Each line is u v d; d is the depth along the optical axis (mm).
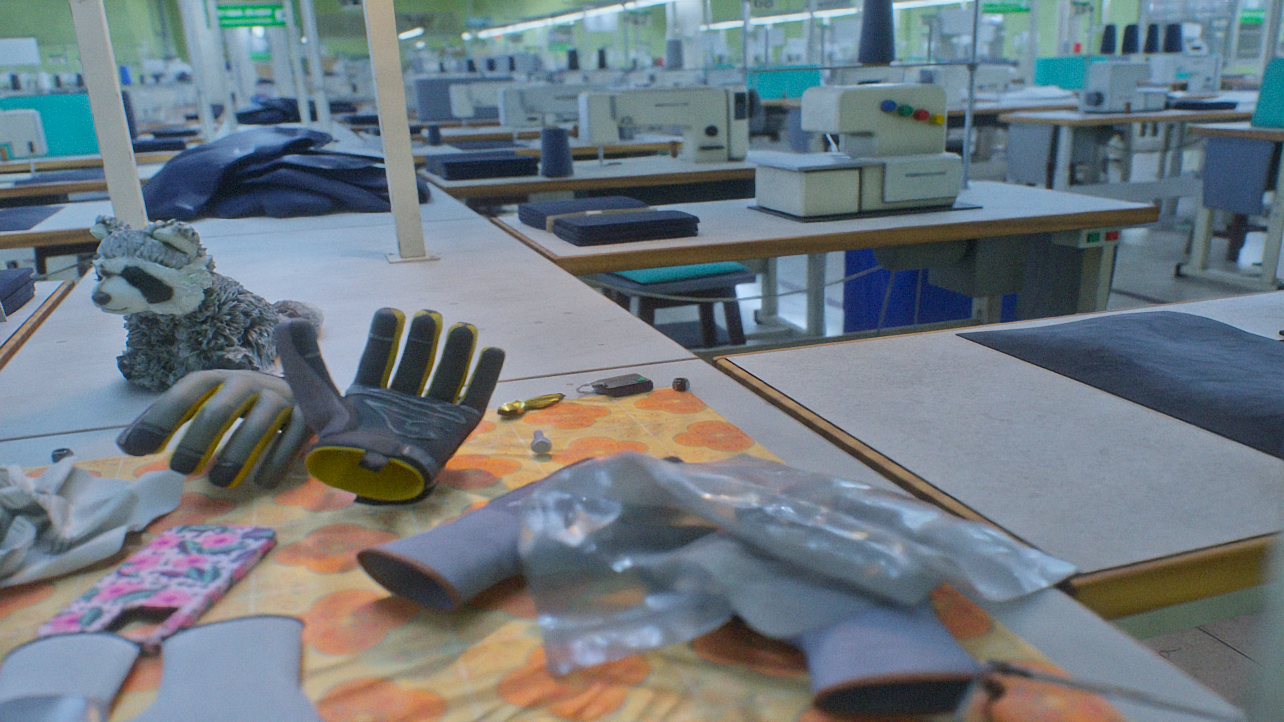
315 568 656
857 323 3083
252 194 2311
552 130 2921
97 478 791
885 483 759
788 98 8396
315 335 762
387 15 1592
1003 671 463
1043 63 8073
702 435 865
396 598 615
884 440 844
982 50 9480
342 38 35971
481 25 24758
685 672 531
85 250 3994
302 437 793
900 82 10375
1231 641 1687
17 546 624
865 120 2034
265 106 6750
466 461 826
